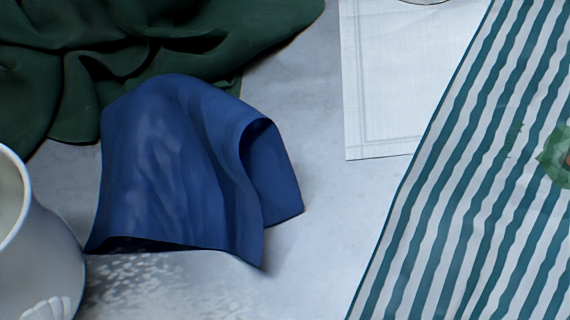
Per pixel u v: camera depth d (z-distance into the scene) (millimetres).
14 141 747
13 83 749
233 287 699
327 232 719
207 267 706
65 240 643
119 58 780
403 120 762
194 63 751
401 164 746
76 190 735
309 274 703
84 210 727
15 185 642
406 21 806
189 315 688
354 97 772
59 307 630
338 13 812
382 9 812
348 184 737
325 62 789
